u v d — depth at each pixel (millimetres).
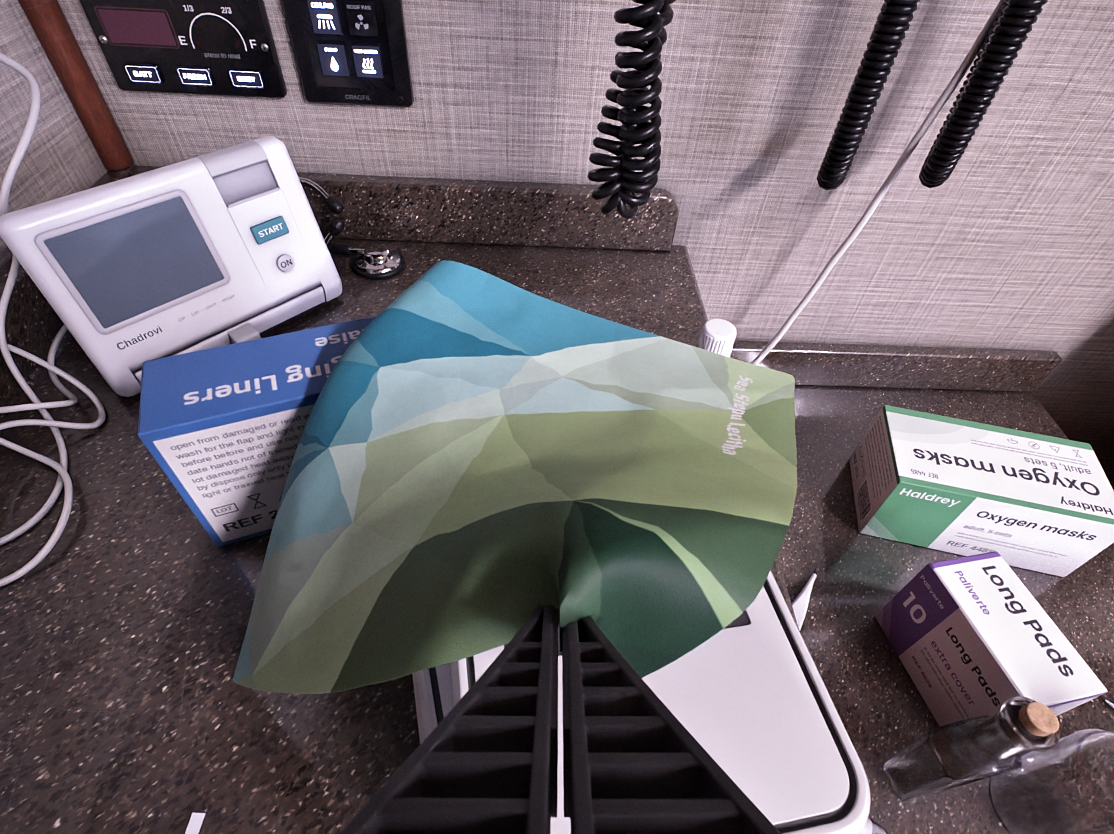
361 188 538
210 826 257
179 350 424
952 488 520
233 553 345
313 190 539
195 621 317
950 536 558
